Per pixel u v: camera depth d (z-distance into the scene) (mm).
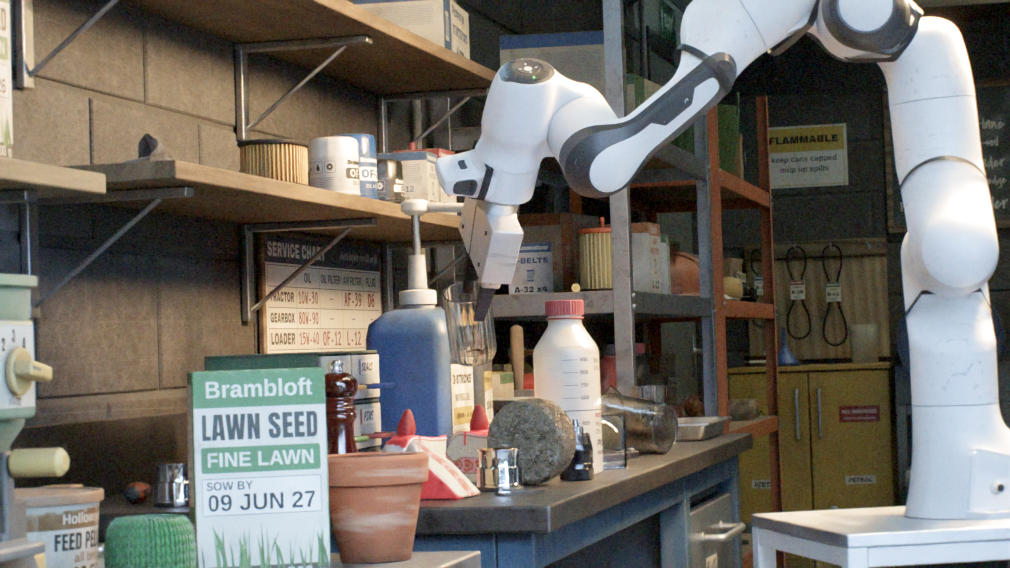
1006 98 8663
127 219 3074
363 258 4103
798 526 2831
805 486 8323
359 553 2177
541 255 4935
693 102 2852
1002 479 2830
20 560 1390
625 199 4490
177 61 3281
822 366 8318
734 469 4140
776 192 8870
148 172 2591
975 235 2773
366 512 2169
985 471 2822
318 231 3787
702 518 3775
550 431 2801
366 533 2172
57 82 2883
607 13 4510
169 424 3130
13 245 2728
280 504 1994
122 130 3070
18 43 2750
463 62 3924
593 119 2852
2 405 1523
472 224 2988
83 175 2330
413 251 3234
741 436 4074
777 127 8873
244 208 3140
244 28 3356
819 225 8827
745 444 4108
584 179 2835
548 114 2875
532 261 4934
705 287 5651
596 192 2850
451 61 3843
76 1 2939
